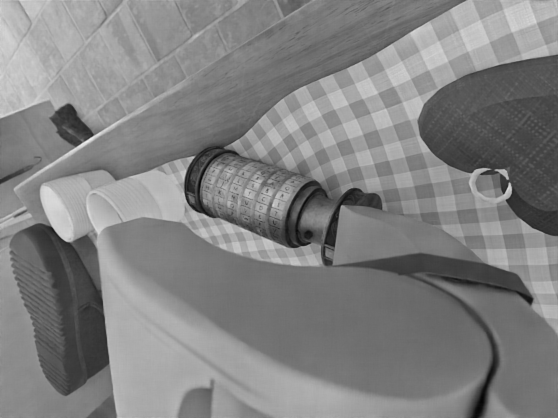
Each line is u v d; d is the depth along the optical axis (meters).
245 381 0.070
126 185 0.338
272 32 0.231
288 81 0.242
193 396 0.091
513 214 0.202
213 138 0.308
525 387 0.065
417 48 0.188
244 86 0.264
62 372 0.558
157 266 0.094
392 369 0.067
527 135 0.154
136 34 1.618
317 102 0.235
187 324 0.077
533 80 0.147
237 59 0.256
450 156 0.179
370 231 0.143
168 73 1.628
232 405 0.073
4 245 0.939
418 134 0.211
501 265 0.219
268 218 0.239
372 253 0.143
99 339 0.588
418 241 0.118
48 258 0.491
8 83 2.556
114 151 0.405
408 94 0.203
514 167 0.162
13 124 2.186
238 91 0.269
